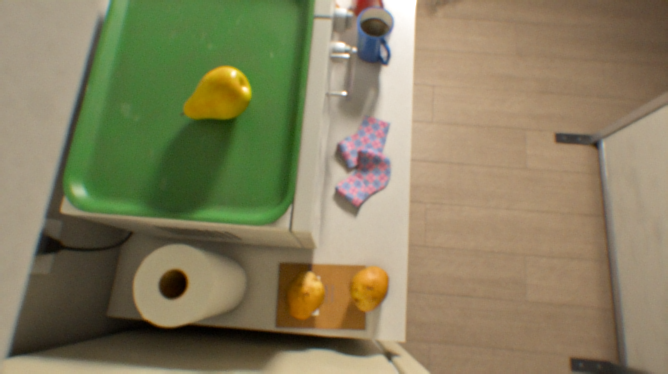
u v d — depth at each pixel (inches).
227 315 29.01
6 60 5.85
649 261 53.24
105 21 22.12
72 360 19.61
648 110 55.04
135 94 21.75
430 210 64.92
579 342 59.56
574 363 58.60
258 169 20.58
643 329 53.37
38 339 22.53
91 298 27.21
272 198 20.18
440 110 69.50
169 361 21.14
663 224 51.42
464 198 65.40
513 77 71.05
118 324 30.95
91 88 21.10
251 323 28.85
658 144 53.25
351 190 30.96
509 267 62.48
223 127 21.21
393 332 28.62
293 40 22.55
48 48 6.64
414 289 61.72
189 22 22.91
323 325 28.63
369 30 33.95
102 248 26.31
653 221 53.09
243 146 20.92
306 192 20.47
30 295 21.67
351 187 31.10
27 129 6.33
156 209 19.71
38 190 6.66
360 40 31.82
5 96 5.88
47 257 22.28
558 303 61.03
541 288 61.62
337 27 26.12
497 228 64.08
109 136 21.12
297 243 26.27
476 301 61.19
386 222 30.69
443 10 74.78
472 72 71.37
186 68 22.14
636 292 55.09
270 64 22.16
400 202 31.09
